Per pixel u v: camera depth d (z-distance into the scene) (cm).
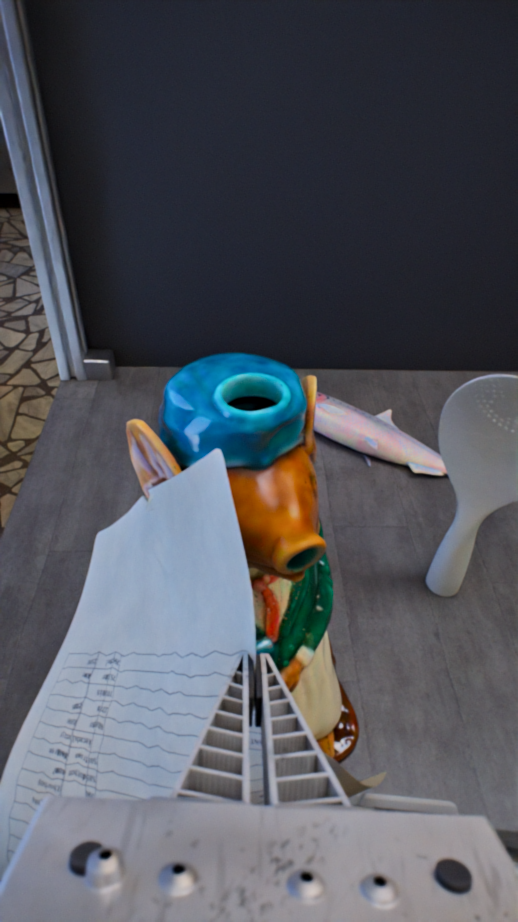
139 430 28.2
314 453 32.3
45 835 10.5
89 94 52.9
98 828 10.8
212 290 65.7
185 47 50.7
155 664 28.7
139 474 30.2
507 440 39.7
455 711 41.7
